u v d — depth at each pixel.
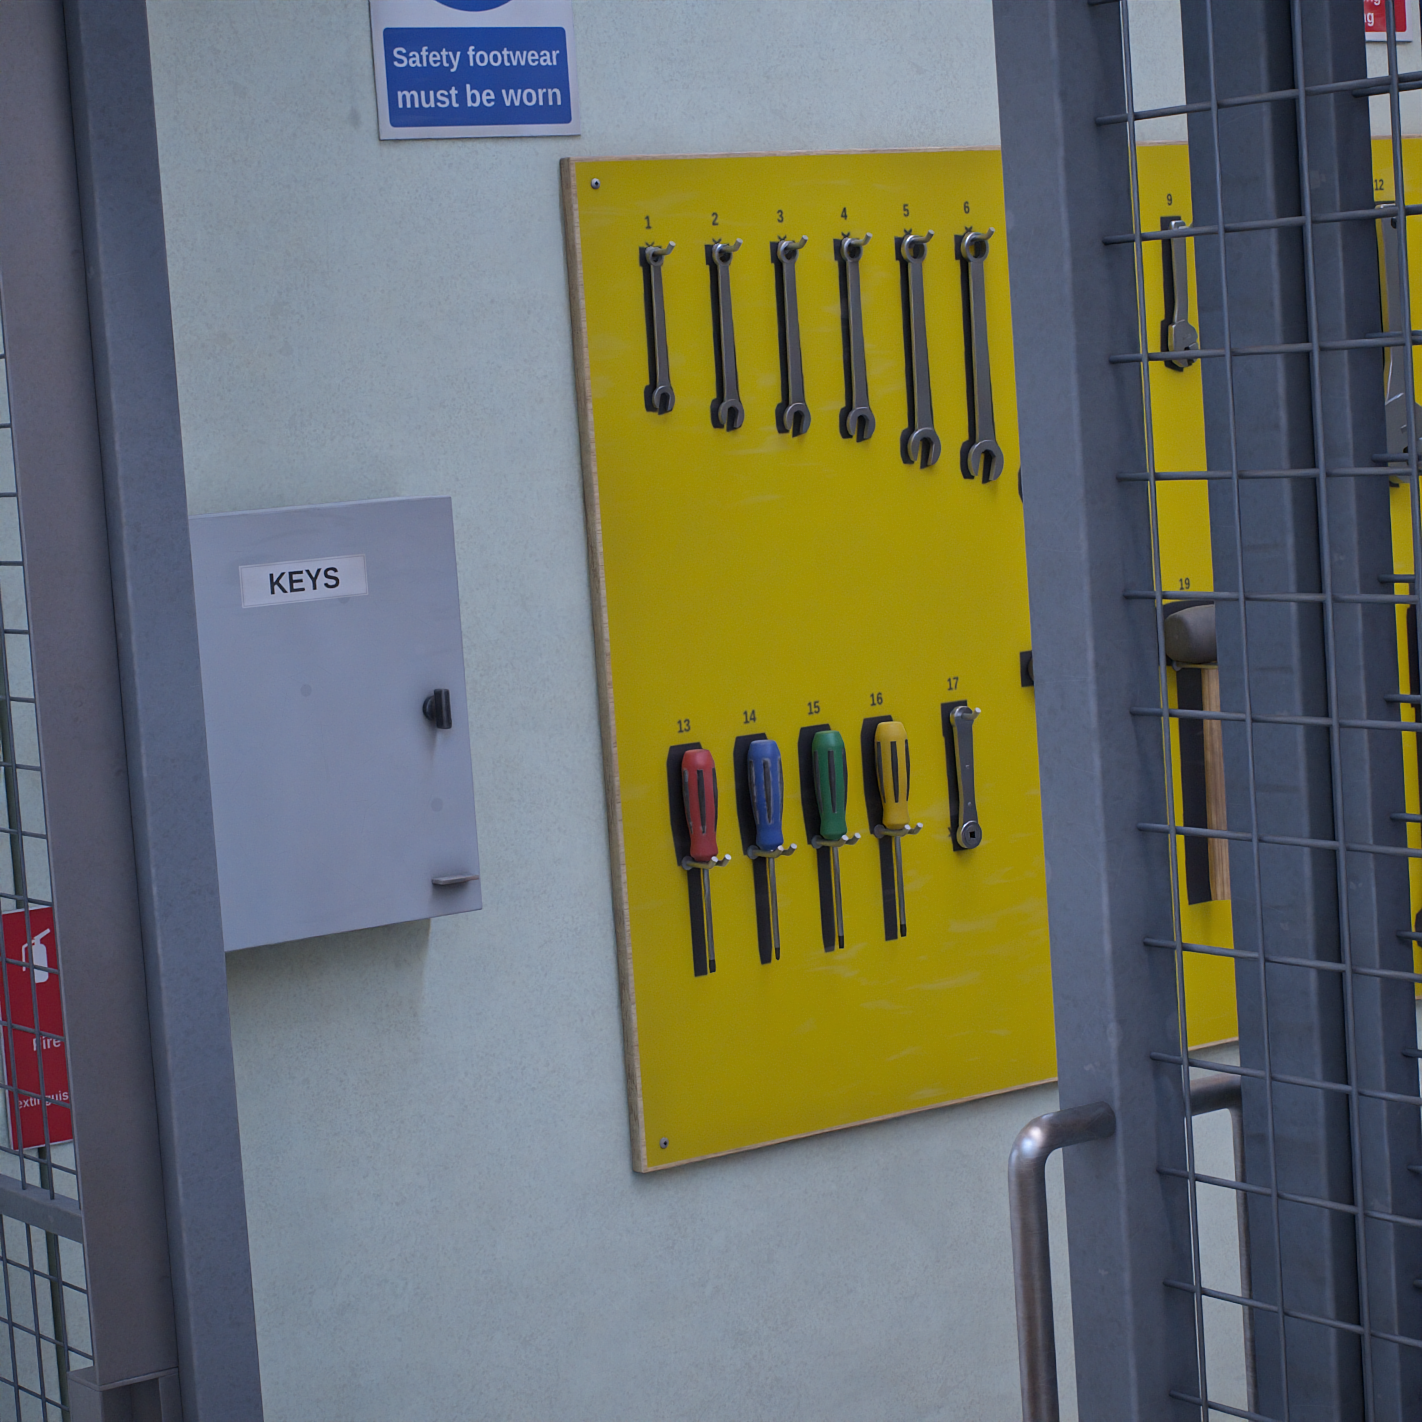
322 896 3.017
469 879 3.079
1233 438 1.458
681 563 3.299
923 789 3.473
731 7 3.330
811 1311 3.442
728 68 3.330
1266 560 1.507
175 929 2.425
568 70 3.225
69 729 2.400
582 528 3.257
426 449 3.159
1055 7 1.494
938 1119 3.523
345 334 3.108
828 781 3.368
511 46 3.190
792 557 3.371
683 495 3.297
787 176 3.351
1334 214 1.403
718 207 3.307
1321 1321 1.477
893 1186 3.494
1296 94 1.411
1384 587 1.493
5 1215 2.722
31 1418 2.976
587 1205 3.288
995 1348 3.577
